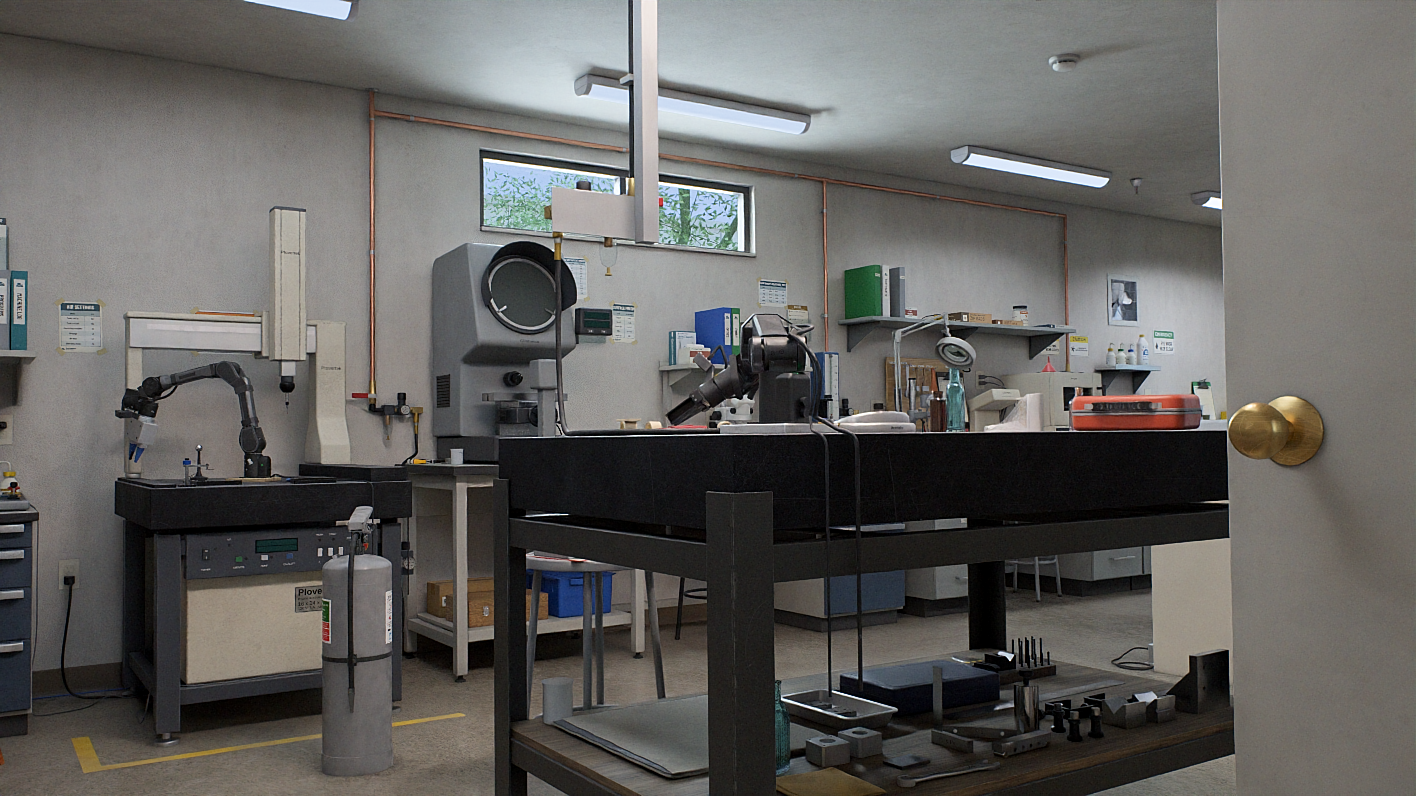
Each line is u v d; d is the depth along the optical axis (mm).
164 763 3404
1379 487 1007
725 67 4807
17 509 3785
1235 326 1127
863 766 2127
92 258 4461
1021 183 7085
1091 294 7812
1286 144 1083
